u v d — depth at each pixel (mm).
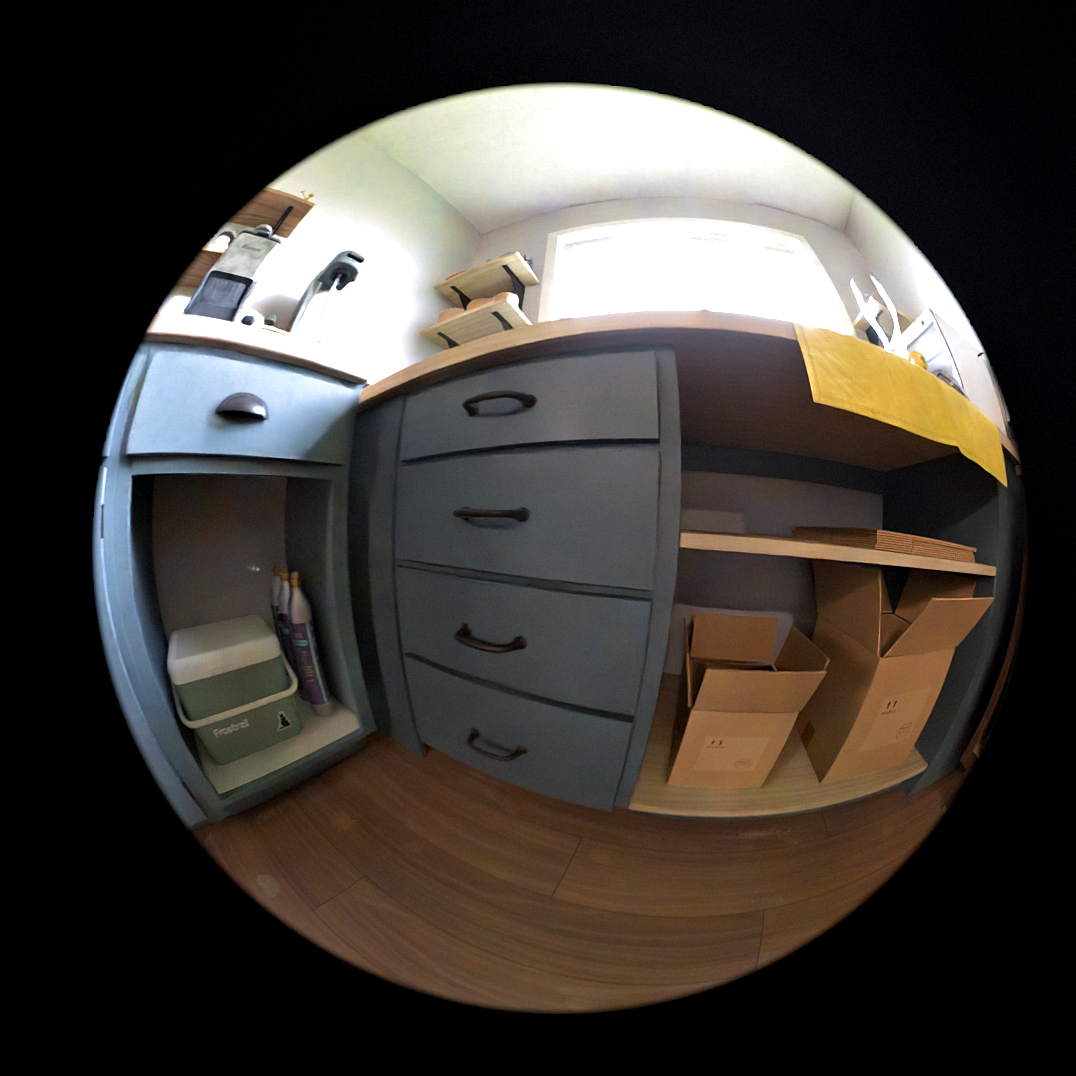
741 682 344
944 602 145
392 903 147
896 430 292
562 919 184
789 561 750
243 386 206
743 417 528
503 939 130
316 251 353
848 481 617
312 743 380
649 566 339
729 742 379
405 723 564
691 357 346
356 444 552
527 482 386
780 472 713
